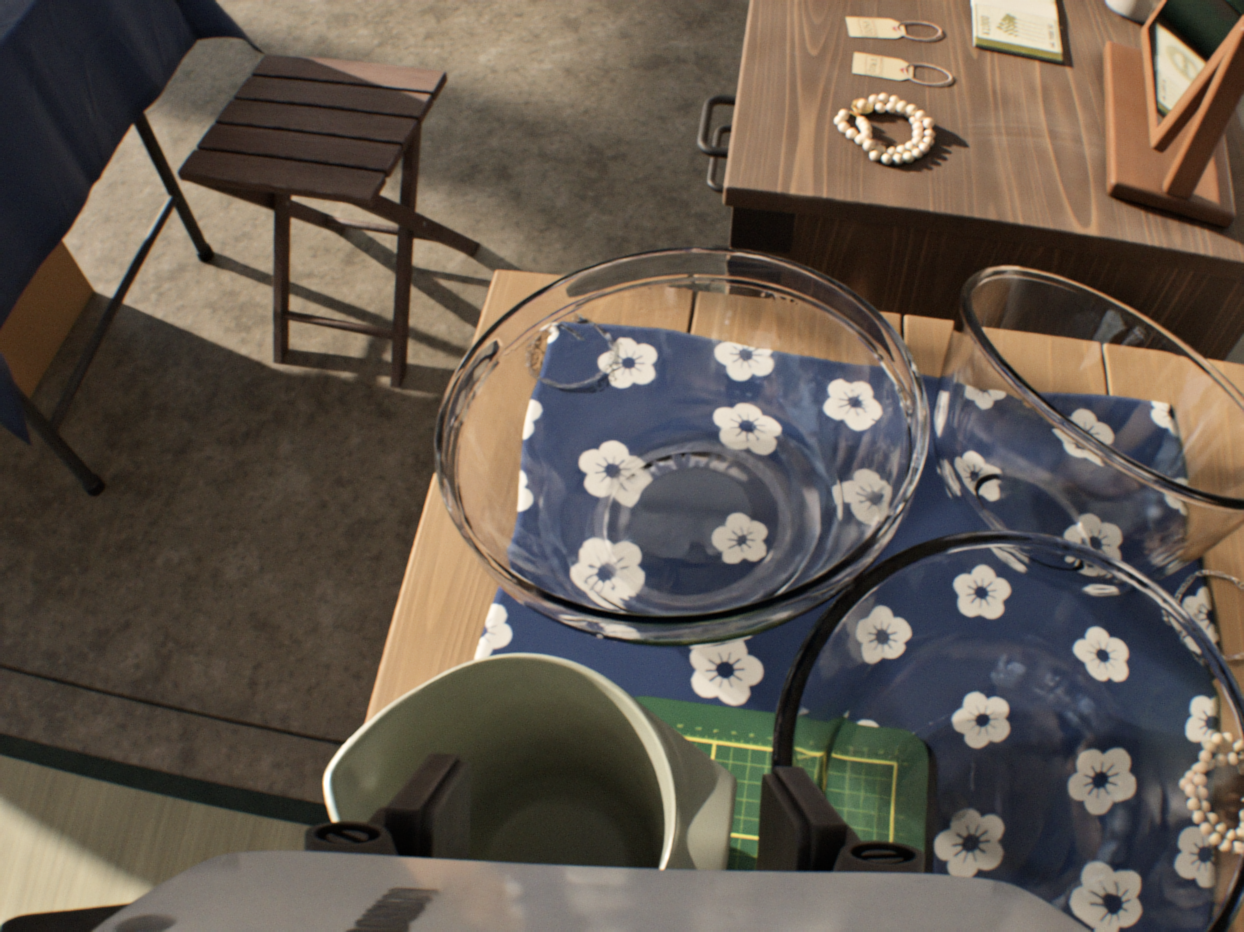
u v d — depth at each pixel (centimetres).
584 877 10.0
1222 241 65.8
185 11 133.0
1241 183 69.1
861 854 13.5
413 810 13.9
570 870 10.4
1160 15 68.6
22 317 152.9
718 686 56.2
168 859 120.1
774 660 57.0
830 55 76.1
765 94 73.5
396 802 14.1
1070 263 69.3
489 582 59.8
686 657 57.2
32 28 104.2
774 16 78.9
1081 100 73.6
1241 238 66.0
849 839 15.8
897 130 71.3
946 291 74.3
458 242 163.5
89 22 114.4
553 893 9.2
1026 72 75.3
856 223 69.9
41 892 117.0
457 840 16.3
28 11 103.1
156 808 123.6
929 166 69.3
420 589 59.6
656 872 10.5
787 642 57.5
